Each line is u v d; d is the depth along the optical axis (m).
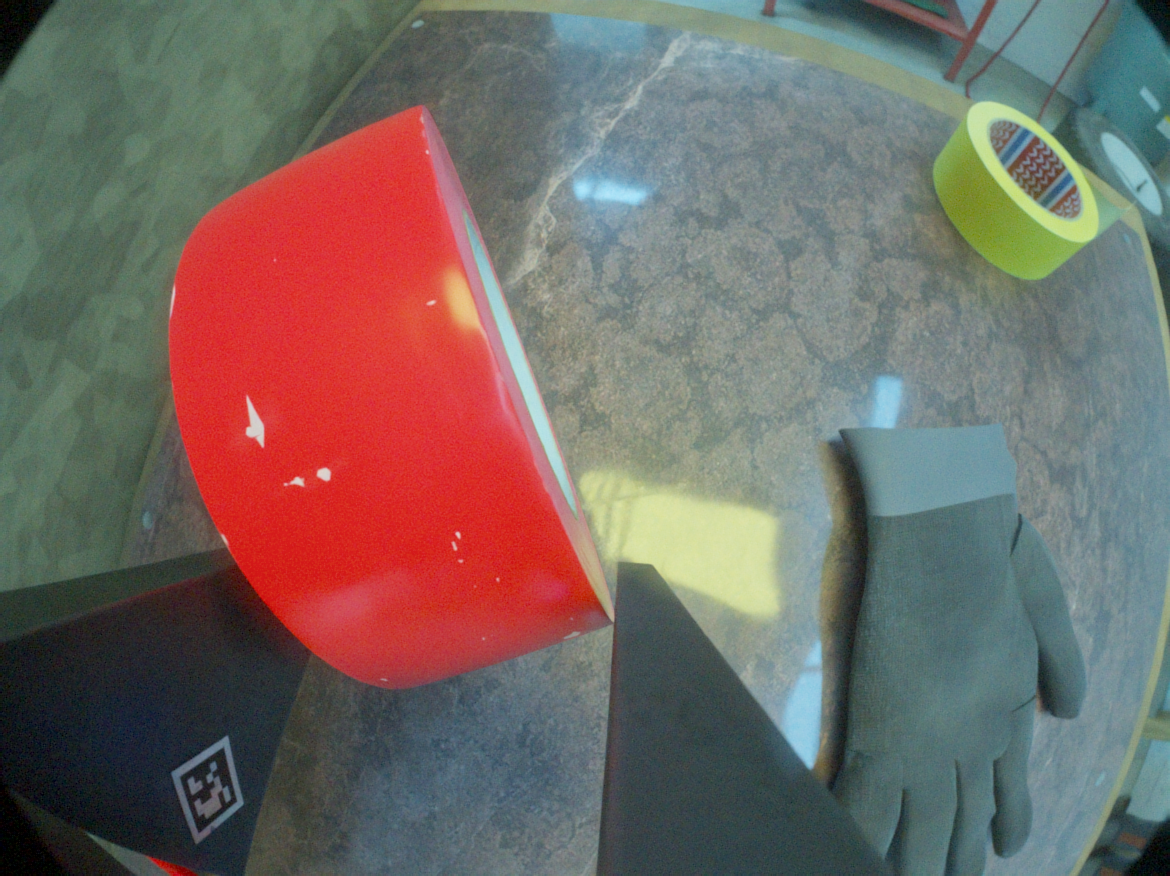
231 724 0.060
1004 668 0.140
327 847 0.150
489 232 0.212
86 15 0.074
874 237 0.205
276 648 0.076
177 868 0.132
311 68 0.223
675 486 0.182
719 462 0.184
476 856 0.150
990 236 0.190
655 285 0.202
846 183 0.213
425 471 0.063
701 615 0.171
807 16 1.489
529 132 0.227
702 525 0.179
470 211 0.145
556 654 0.170
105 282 0.152
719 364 0.193
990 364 0.188
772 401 0.188
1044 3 1.059
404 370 0.061
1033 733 0.147
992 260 0.199
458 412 0.062
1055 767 0.140
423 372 0.061
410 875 0.147
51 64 0.072
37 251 0.110
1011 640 0.143
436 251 0.061
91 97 0.104
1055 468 0.175
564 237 0.210
